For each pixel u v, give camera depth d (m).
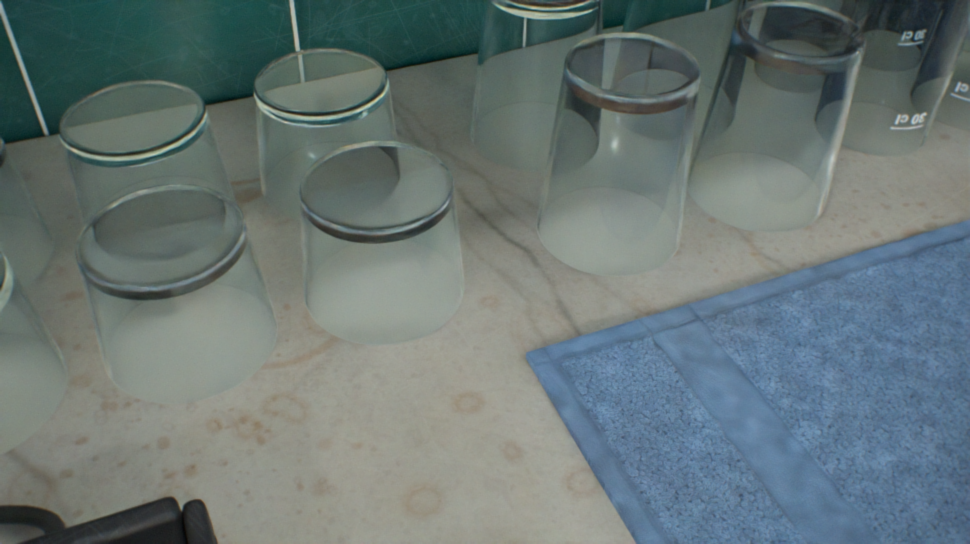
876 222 0.473
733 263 0.448
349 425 0.371
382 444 0.365
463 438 0.368
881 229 0.469
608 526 0.339
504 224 0.467
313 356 0.399
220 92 0.548
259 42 0.537
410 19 0.566
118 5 0.492
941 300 0.425
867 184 0.497
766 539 0.332
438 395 0.384
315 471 0.355
